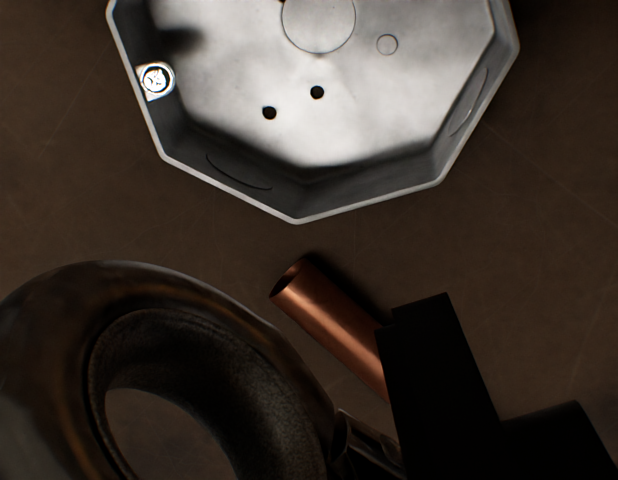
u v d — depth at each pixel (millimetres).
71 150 308
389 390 74
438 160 275
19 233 318
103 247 318
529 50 288
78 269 86
